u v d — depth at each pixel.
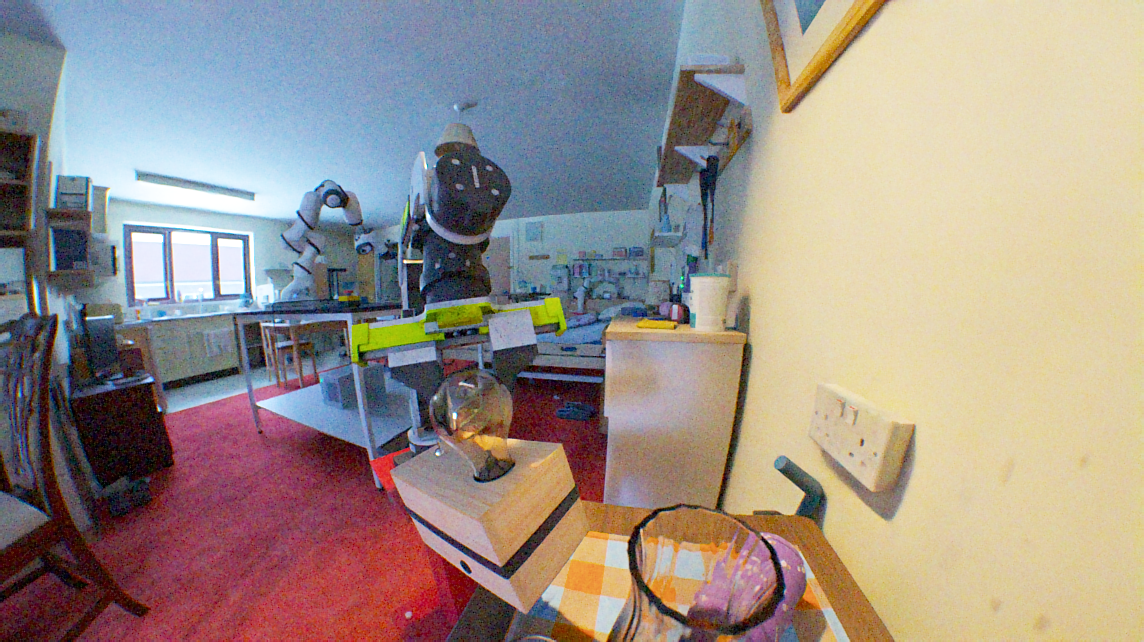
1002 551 0.077
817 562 0.231
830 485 0.301
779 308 0.498
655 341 0.691
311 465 1.301
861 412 0.239
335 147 1.968
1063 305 0.063
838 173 0.294
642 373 0.711
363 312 1.118
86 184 0.610
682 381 0.685
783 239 0.471
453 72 1.360
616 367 0.728
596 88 1.563
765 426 0.528
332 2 0.746
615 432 0.753
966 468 0.124
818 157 0.332
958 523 0.118
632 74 1.407
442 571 0.523
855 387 0.281
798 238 0.419
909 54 0.139
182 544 0.602
